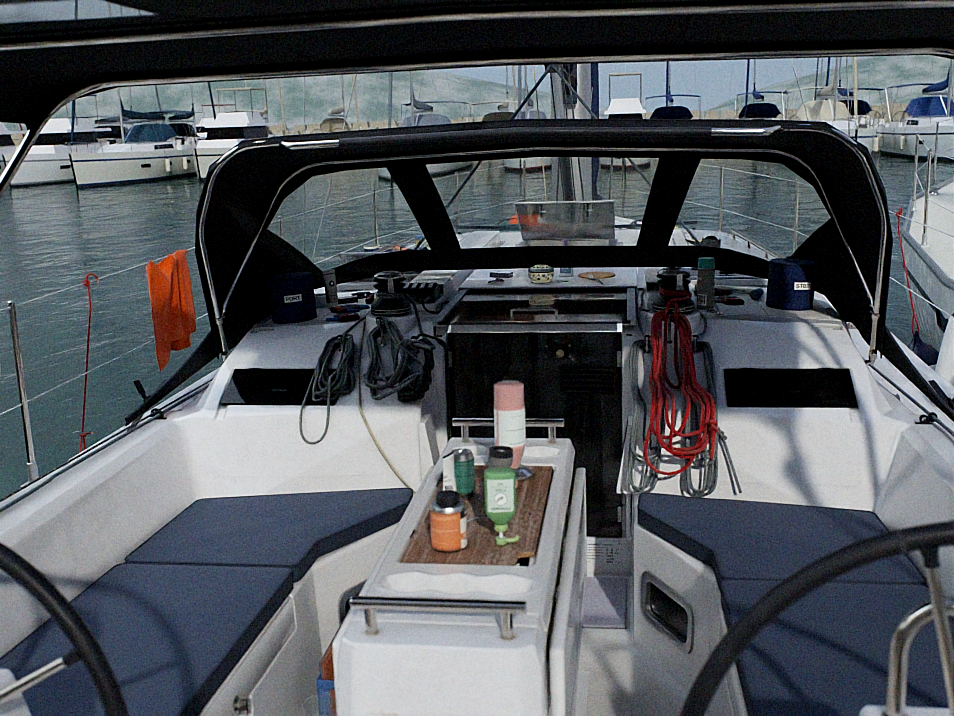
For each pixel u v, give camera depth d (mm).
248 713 2773
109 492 3333
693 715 1535
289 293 4349
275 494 3750
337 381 3964
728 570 3007
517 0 2232
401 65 3093
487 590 2287
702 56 2973
